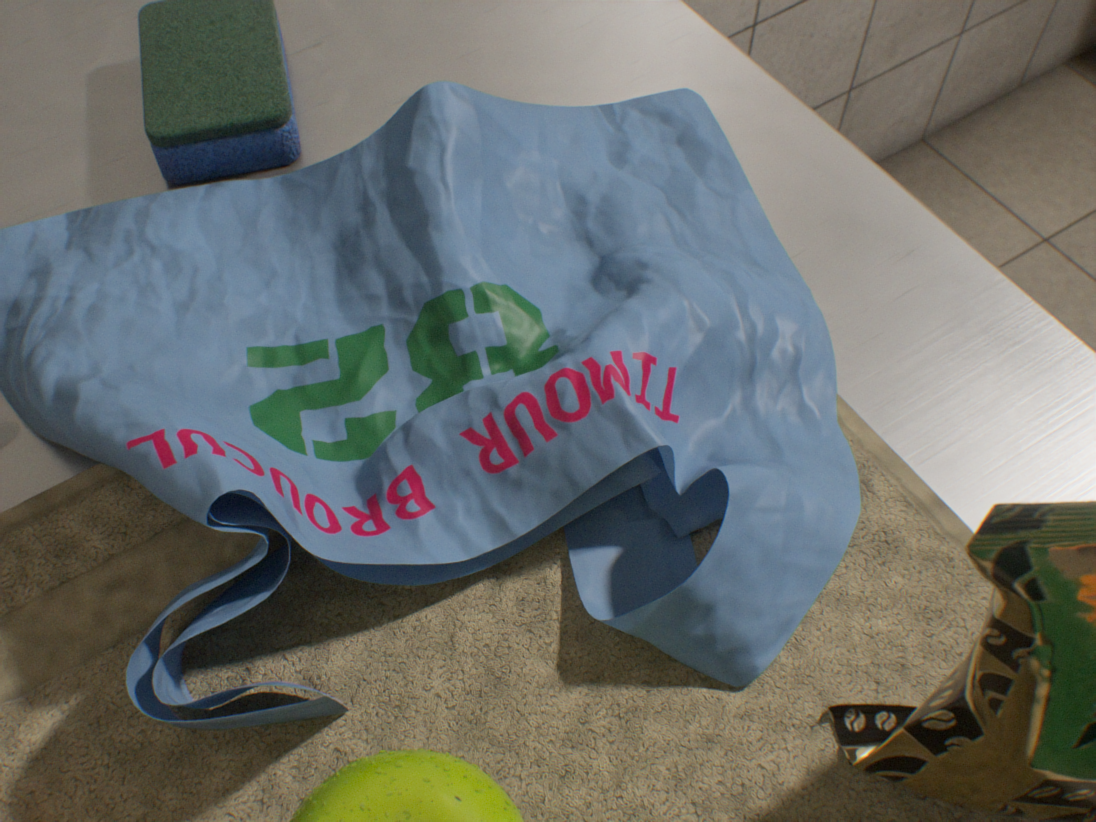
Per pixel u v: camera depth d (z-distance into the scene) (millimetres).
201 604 401
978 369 440
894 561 394
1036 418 426
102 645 395
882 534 399
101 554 415
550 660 382
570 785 359
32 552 417
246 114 499
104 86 564
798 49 1390
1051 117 1746
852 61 1474
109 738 377
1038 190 1666
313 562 407
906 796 350
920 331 452
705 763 360
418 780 300
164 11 543
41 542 419
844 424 425
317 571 405
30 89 566
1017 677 274
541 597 394
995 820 345
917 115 1673
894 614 383
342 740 371
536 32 566
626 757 362
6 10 603
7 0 607
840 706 365
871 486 410
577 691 375
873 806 349
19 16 599
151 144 506
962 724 313
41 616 403
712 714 368
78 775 371
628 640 384
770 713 367
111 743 376
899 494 408
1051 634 256
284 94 505
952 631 378
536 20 571
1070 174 1679
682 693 373
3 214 519
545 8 576
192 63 521
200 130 497
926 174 1697
